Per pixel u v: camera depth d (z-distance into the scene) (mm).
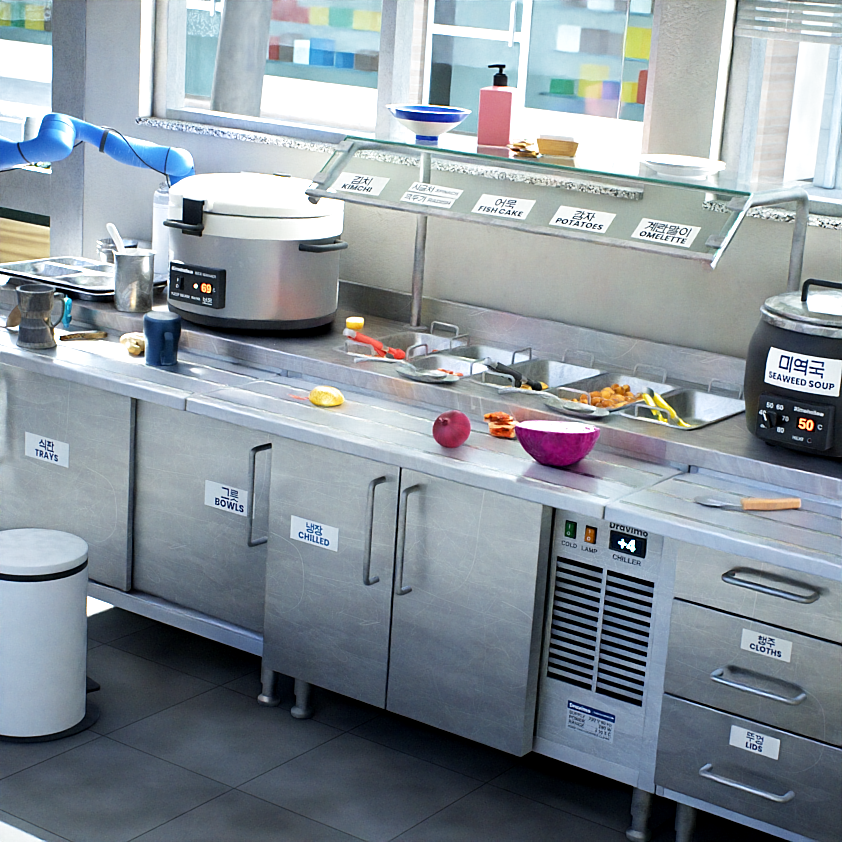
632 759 3756
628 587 3721
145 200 4977
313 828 3775
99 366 4042
